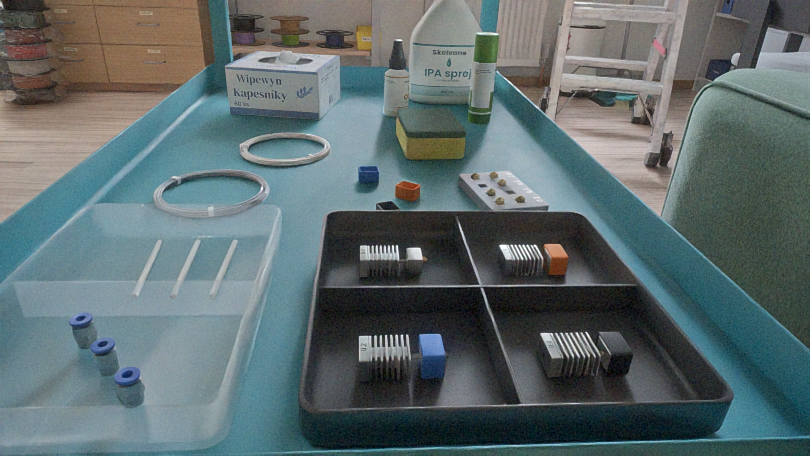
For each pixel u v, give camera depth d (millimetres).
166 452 236
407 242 408
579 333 316
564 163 568
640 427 243
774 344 279
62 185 414
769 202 495
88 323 283
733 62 1683
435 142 571
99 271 363
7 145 2018
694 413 242
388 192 499
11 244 354
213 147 592
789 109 491
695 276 345
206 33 2766
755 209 513
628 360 279
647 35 3175
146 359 288
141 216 438
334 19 3022
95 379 274
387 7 3012
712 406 240
